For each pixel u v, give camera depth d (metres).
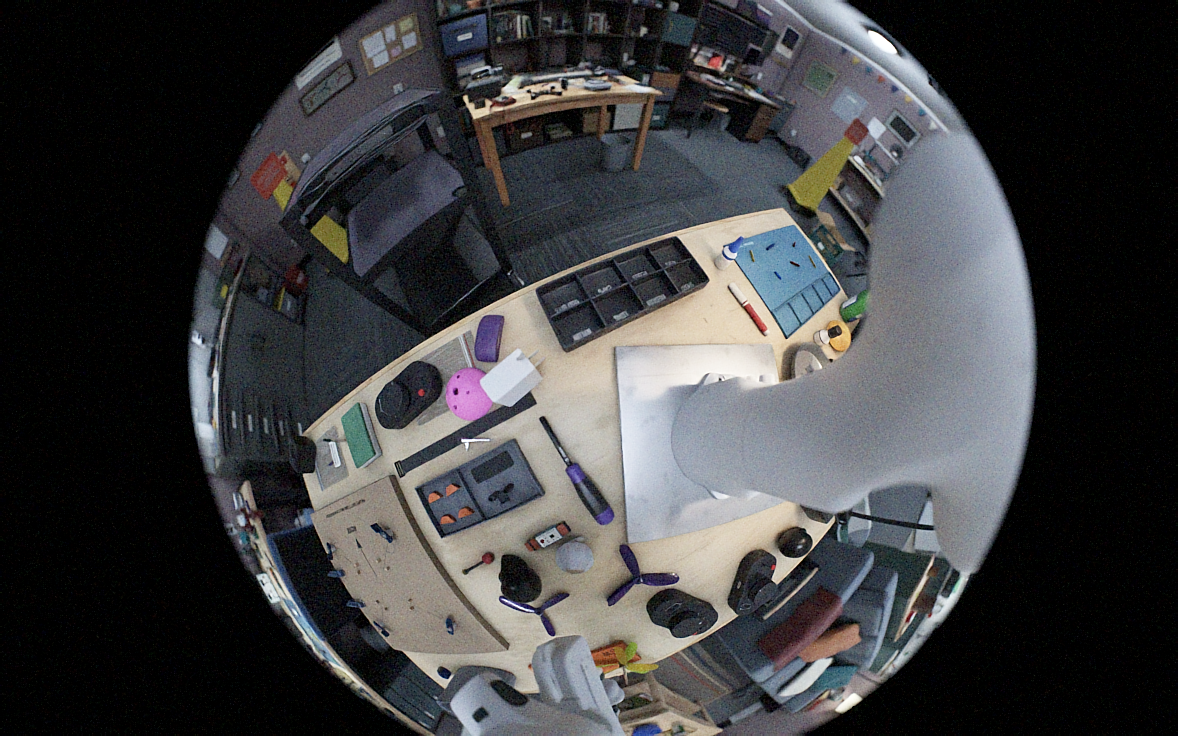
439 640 0.158
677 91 1.515
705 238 0.431
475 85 0.705
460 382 0.281
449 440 0.288
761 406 0.178
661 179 1.687
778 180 2.038
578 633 0.223
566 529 0.270
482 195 0.684
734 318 0.388
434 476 0.272
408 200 0.625
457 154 0.483
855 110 1.029
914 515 1.100
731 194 1.760
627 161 1.720
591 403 0.327
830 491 0.090
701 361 0.351
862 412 0.068
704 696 0.549
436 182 0.657
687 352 0.352
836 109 1.279
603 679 0.113
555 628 0.222
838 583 0.512
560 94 0.833
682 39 0.883
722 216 1.643
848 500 0.085
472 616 0.196
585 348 0.346
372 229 0.579
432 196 0.634
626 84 0.995
